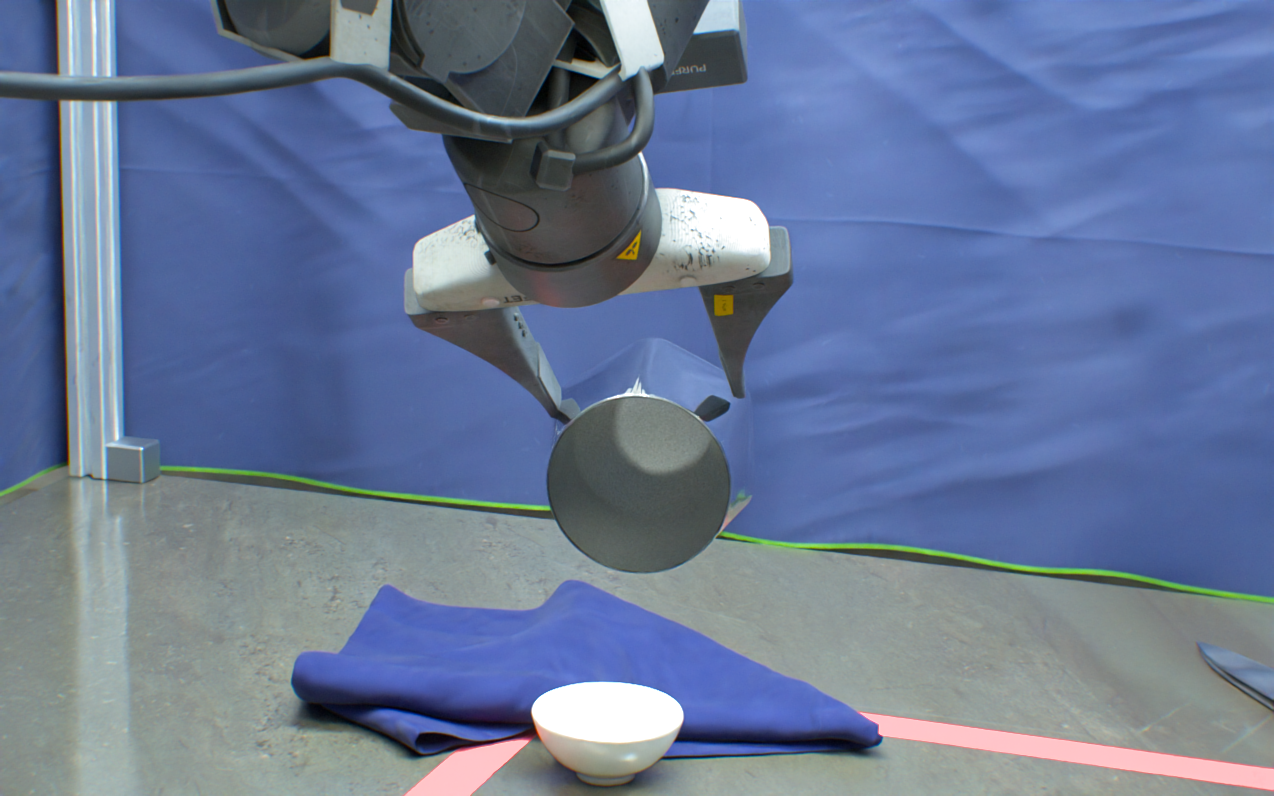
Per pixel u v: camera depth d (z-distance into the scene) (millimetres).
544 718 1193
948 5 1511
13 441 1680
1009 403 1540
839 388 1576
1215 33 1452
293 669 1244
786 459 1585
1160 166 1484
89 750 1211
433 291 829
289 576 1505
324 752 1216
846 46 1532
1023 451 1542
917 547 1591
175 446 1746
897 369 1572
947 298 1549
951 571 1552
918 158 1539
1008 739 1258
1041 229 1509
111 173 1689
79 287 1696
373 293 1667
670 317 1606
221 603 1449
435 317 852
